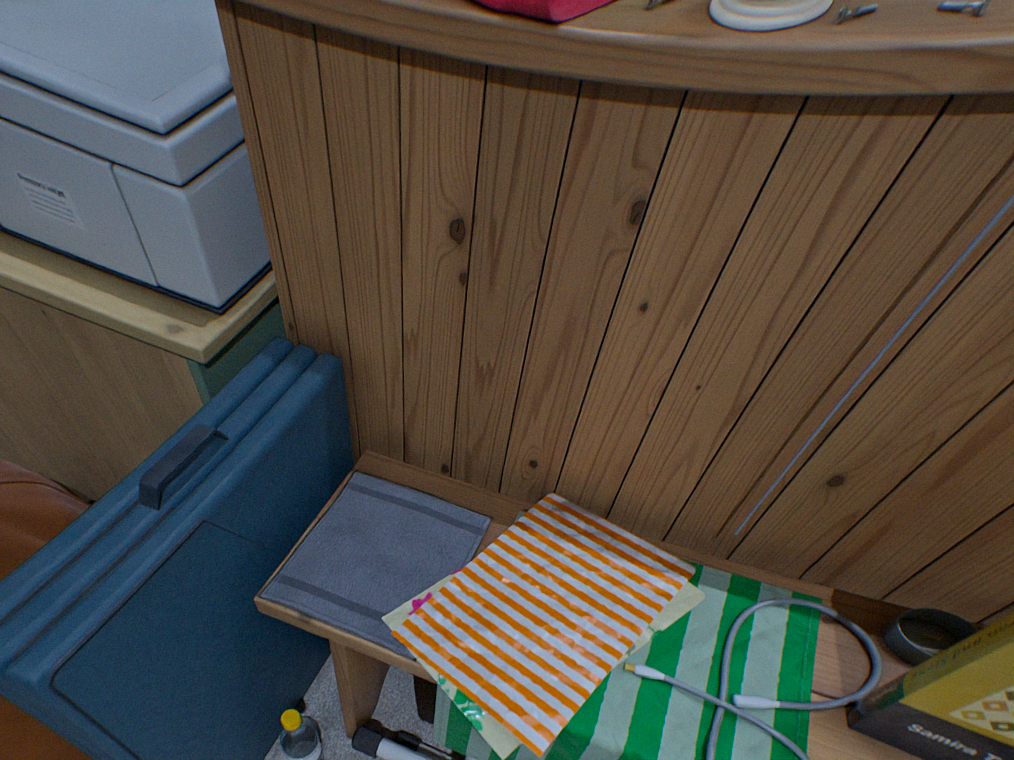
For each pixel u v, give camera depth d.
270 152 0.730
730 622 0.764
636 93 0.563
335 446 0.927
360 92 0.648
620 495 0.869
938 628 0.760
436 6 0.570
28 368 1.030
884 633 0.754
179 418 0.952
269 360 0.848
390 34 0.593
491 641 0.741
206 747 0.893
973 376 0.625
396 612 0.761
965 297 0.585
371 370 0.887
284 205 0.766
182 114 0.725
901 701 0.627
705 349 0.680
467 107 0.617
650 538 0.846
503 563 0.814
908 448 0.688
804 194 0.568
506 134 0.617
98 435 1.099
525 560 0.817
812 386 0.672
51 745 0.899
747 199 0.582
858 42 0.496
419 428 0.931
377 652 0.744
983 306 0.587
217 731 0.906
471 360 0.803
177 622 0.710
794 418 0.702
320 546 0.826
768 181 0.570
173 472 0.684
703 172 0.580
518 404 0.822
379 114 0.653
